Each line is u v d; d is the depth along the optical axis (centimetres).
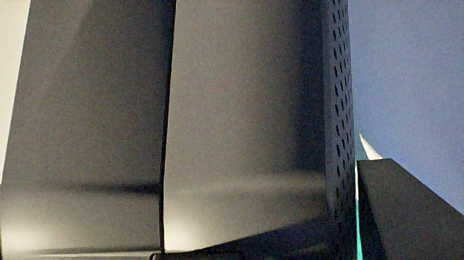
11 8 88.3
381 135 27.9
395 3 27.4
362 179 16.7
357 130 28.2
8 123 89.0
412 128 27.7
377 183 16.5
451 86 27.8
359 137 28.3
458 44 27.8
